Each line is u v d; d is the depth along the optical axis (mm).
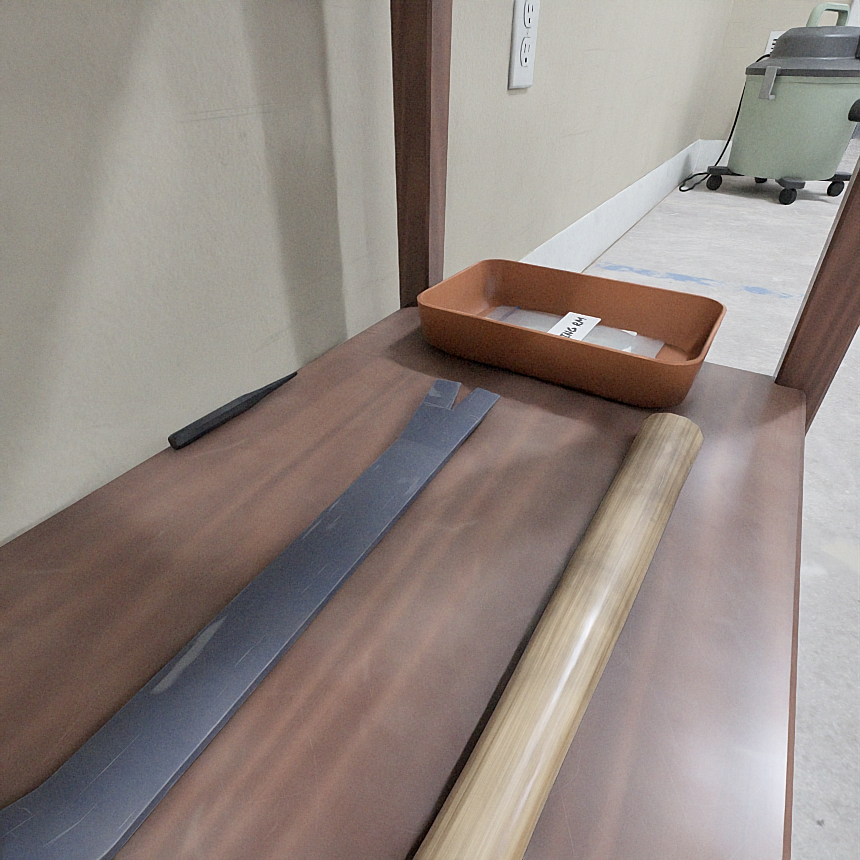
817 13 1562
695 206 1689
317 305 485
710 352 849
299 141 413
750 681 200
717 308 404
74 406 323
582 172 1026
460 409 333
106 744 175
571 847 158
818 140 1638
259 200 397
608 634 192
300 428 335
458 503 279
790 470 303
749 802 168
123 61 292
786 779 173
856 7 1808
